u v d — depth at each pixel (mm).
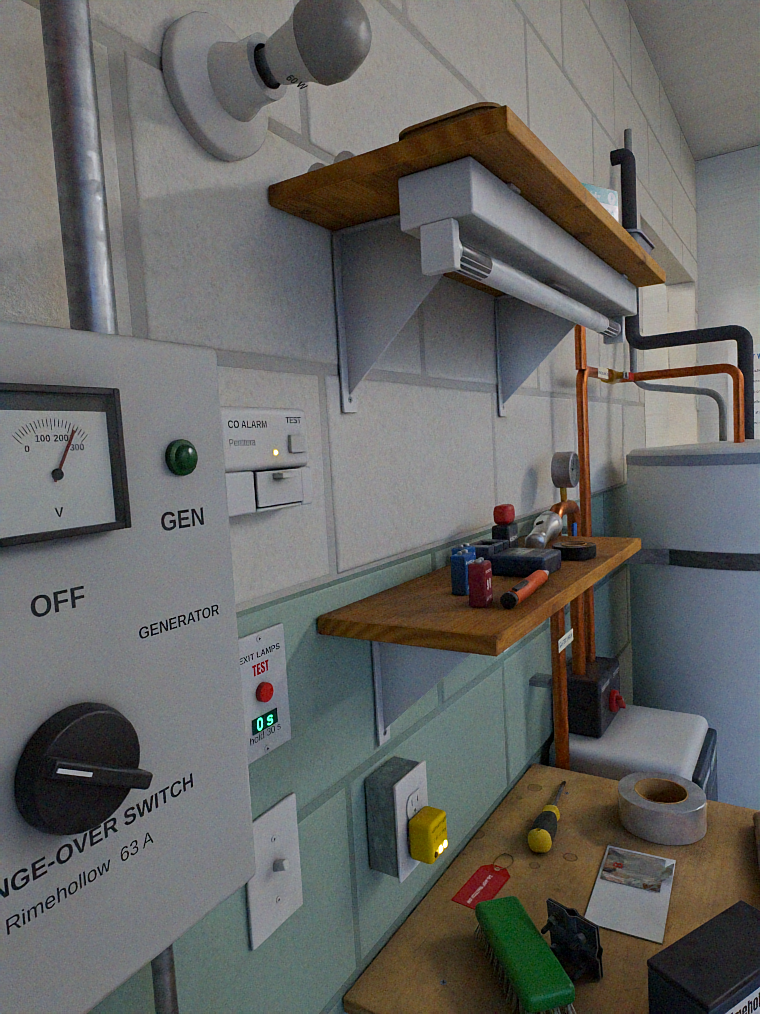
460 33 988
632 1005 696
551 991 668
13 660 320
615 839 983
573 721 1287
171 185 538
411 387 863
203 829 420
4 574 316
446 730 946
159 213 528
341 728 733
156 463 390
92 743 340
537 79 1270
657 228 2268
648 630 1547
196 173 560
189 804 410
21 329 324
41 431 323
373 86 790
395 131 832
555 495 1355
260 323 625
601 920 817
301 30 488
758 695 1372
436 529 919
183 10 550
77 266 381
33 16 444
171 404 400
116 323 398
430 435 905
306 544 684
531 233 661
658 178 2291
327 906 711
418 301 679
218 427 431
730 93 2449
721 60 2226
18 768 320
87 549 353
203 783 420
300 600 675
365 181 587
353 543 751
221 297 584
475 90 1035
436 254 567
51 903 336
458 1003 711
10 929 318
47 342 335
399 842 748
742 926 670
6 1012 317
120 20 499
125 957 372
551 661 1209
